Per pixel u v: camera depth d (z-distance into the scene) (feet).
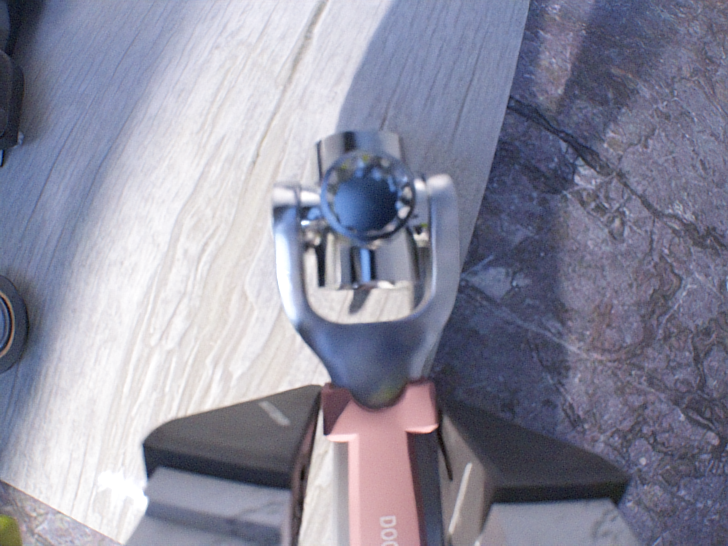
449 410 0.344
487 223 0.466
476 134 0.471
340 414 0.331
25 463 0.395
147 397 0.417
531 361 0.450
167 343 0.425
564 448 0.251
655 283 0.470
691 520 0.435
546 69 0.497
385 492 0.325
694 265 0.477
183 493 0.185
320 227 0.348
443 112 0.472
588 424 0.445
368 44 0.478
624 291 0.466
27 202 0.434
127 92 0.456
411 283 0.379
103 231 0.435
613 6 0.522
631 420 0.448
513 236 0.466
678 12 0.532
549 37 0.504
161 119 0.454
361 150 0.316
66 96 0.452
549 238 0.468
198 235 0.440
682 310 0.468
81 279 0.427
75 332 0.420
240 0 0.479
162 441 0.205
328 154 0.348
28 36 0.461
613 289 0.466
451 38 0.486
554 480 0.203
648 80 0.508
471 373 0.446
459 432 0.291
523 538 0.175
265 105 0.462
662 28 0.524
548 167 0.479
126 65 0.461
